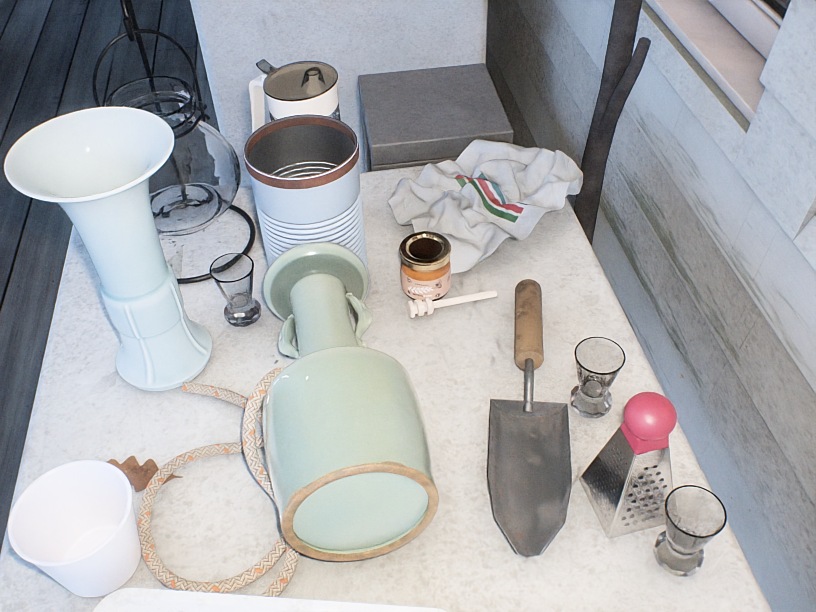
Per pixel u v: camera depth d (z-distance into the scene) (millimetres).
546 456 713
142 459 736
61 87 2715
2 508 1559
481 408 765
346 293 787
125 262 692
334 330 718
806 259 881
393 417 608
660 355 1309
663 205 1220
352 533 629
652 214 1257
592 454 725
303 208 749
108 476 642
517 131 2023
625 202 1377
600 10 1374
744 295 1023
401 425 608
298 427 602
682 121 1126
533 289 838
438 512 688
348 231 795
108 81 2749
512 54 1987
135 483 716
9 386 1779
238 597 592
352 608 583
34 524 629
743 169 968
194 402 781
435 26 1515
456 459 725
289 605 586
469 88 1147
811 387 904
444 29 1522
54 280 2024
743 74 1042
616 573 644
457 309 861
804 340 893
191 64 811
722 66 1058
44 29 3030
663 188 1216
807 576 950
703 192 1082
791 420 943
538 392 777
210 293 890
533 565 651
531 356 767
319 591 640
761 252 962
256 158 791
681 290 1205
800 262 892
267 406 649
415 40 1528
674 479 704
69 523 662
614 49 1009
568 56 1562
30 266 2065
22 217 2212
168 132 664
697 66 1092
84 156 688
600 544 662
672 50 1135
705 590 631
